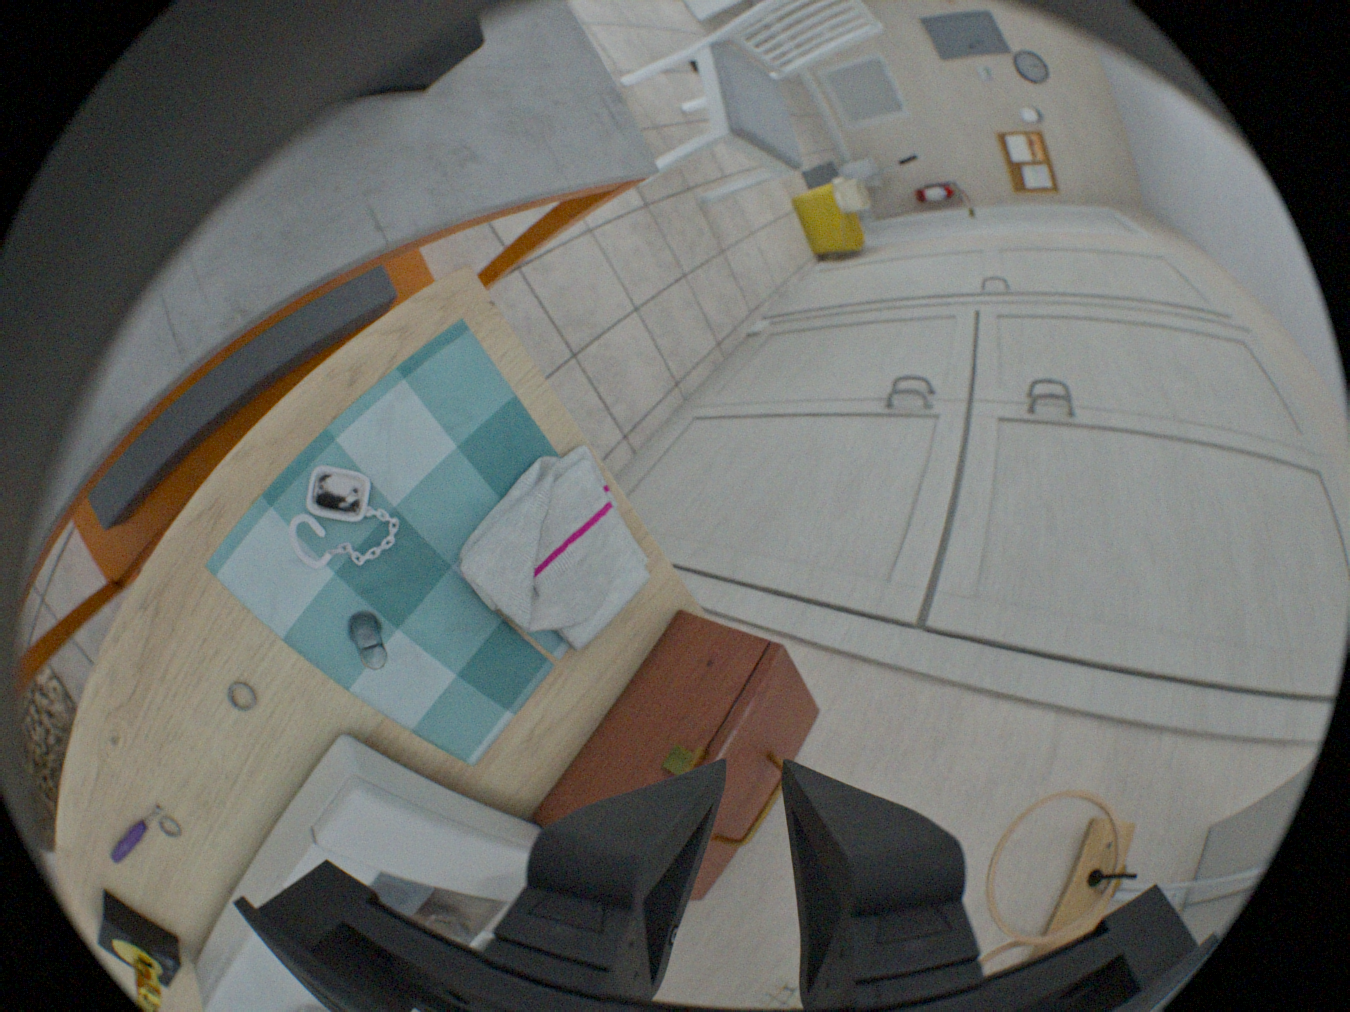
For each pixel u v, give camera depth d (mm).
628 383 1314
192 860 117
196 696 154
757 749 361
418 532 266
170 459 385
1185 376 408
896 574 597
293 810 180
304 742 210
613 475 1320
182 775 134
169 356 123
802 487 858
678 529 957
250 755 179
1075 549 440
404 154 192
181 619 151
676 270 1388
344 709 233
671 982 318
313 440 209
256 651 189
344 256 189
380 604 251
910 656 504
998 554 522
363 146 170
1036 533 500
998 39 796
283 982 96
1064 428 579
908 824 55
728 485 986
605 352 1238
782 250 1852
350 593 236
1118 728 262
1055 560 454
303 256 170
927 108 1645
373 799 182
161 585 140
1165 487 366
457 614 291
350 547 230
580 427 1216
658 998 303
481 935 166
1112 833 180
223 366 422
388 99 166
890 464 776
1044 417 617
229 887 135
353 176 174
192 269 119
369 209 190
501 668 320
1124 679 286
